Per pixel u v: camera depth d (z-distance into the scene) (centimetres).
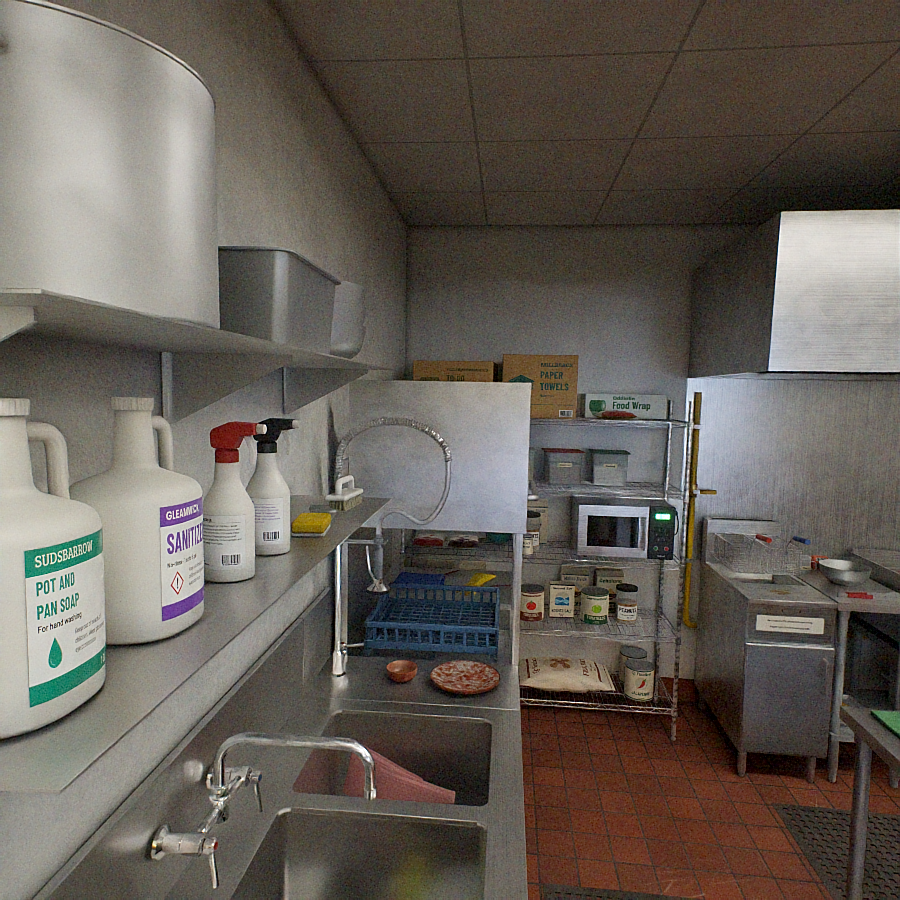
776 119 226.3
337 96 214.1
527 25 171.4
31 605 56.0
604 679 362.2
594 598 352.7
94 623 62.9
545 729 353.4
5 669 55.3
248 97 150.5
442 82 202.9
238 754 149.9
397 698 196.8
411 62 191.3
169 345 97.5
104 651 65.4
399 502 219.7
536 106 218.1
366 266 274.7
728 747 341.0
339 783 191.8
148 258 62.6
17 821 85.7
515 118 227.6
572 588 362.7
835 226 248.8
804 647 300.8
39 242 57.5
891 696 352.7
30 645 56.2
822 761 331.2
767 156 260.1
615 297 369.3
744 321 284.0
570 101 214.1
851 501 368.6
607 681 361.7
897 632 322.1
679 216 345.7
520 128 235.9
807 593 311.4
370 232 280.6
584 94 209.1
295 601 194.0
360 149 258.7
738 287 293.1
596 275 369.0
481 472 216.1
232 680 150.6
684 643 385.8
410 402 215.9
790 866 257.1
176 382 116.8
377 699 195.9
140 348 107.1
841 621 305.3
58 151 57.4
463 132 240.5
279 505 118.2
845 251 249.4
